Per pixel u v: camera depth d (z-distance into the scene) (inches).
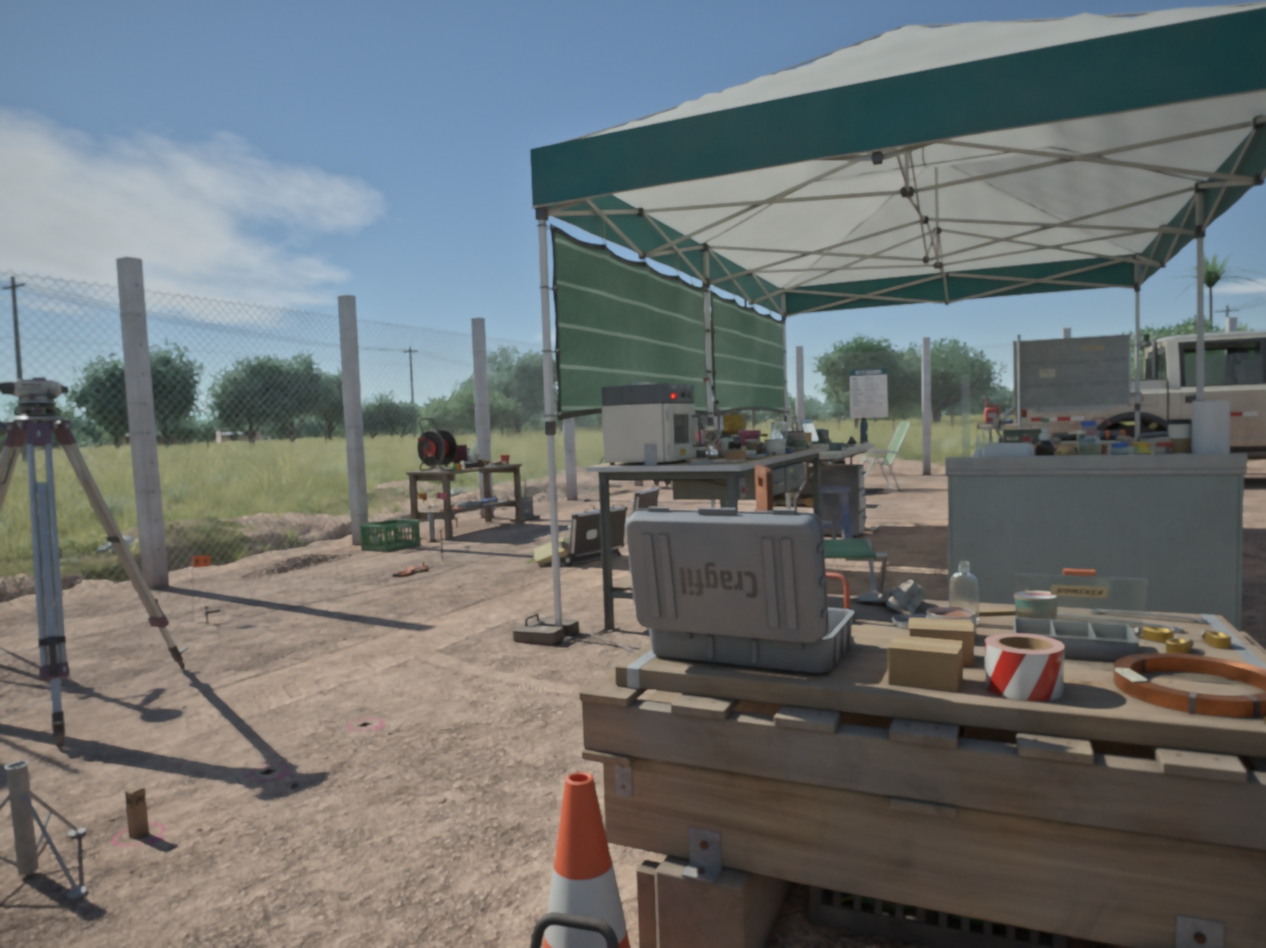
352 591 195.67
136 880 69.40
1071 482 110.58
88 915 64.21
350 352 270.37
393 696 117.13
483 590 191.87
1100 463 108.76
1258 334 352.20
